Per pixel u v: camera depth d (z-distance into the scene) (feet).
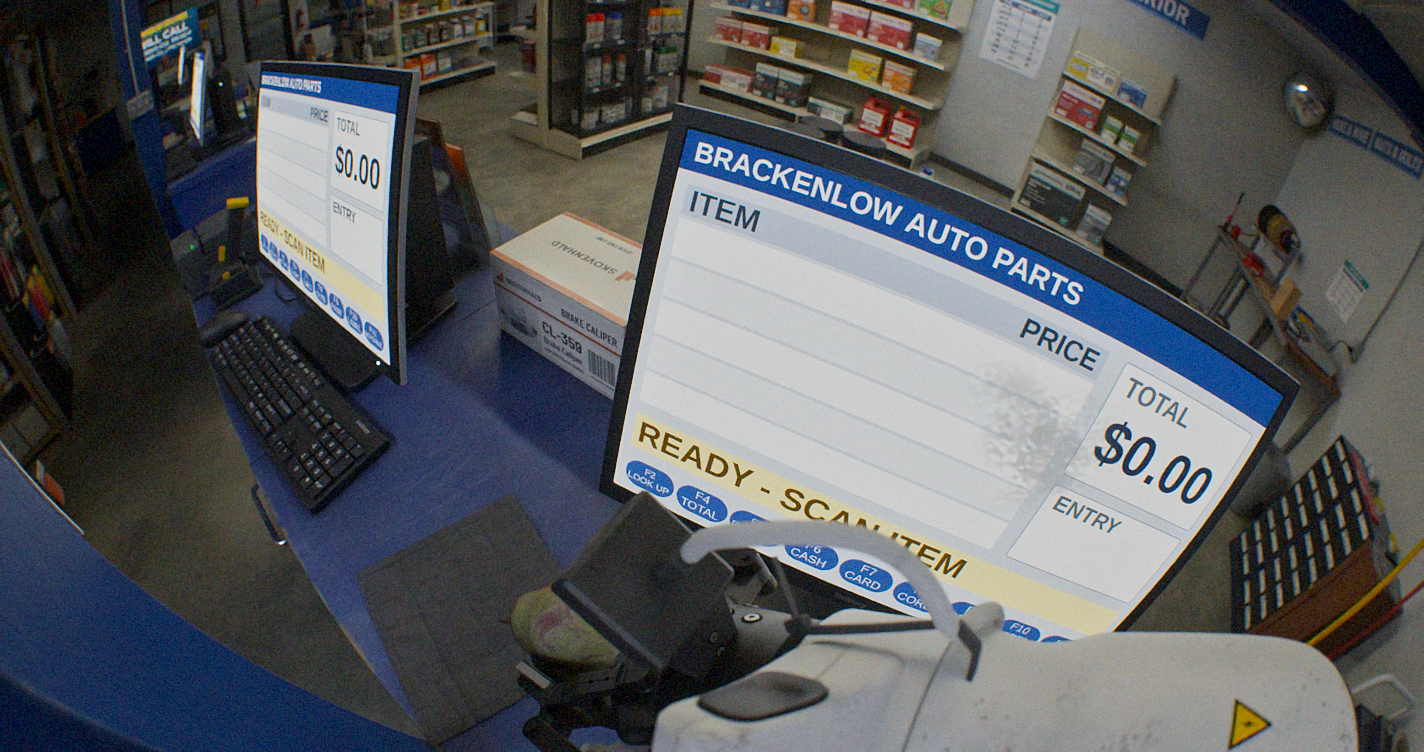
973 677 0.369
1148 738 0.227
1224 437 0.843
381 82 1.290
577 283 2.063
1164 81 9.142
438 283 2.262
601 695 0.664
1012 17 11.062
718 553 0.850
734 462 1.360
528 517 1.797
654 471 1.472
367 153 1.424
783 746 0.329
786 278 1.130
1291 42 5.679
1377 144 3.642
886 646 0.445
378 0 11.455
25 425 3.252
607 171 11.342
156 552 3.745
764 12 14.103
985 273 0.967
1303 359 5.055
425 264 2.137
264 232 2.077
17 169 2.988
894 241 1.015
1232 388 0.804
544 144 11.940
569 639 0.839
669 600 0.502
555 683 0.748
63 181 6.360
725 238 1.146
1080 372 0.954
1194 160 9.805
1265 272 7.839
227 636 3.496
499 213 9.581
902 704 0.374
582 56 9.893
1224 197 9.636
